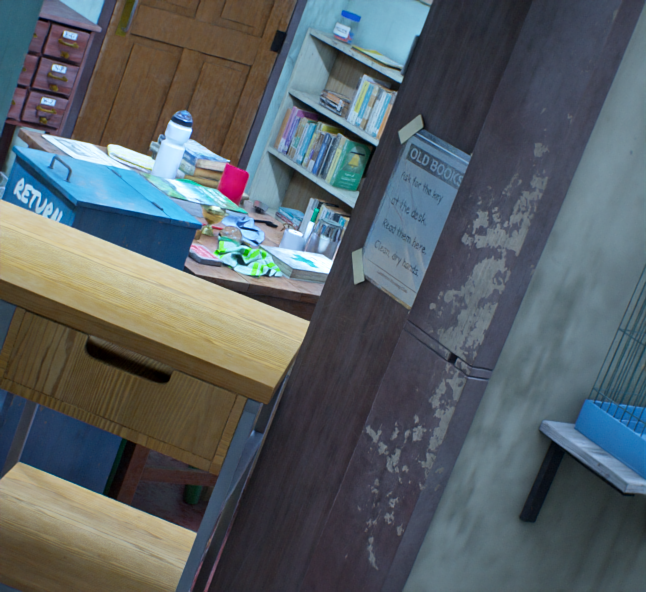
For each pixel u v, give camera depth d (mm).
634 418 2712
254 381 2967
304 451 2912
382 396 2643
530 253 2466
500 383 2556
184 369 2979
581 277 2556
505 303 2480
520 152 2480
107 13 6666
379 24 7066
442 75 2768
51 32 6119
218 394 2977
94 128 6842
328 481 2852
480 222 2525
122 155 5358
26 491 3465
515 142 2491
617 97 2447
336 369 2876
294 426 2943
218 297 3374
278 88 7239
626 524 2850
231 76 7087
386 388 2638
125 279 3260
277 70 7188
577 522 2781
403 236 2784
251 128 7240
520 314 2520
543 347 2574
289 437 2950
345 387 2851
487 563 2704
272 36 7109
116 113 6872
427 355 2576
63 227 3451
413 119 2809
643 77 2458
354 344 2848
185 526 4811
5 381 3026
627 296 2627
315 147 7021
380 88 6765
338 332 2885
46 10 6137
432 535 2611
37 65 6461
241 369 2993
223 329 3181
